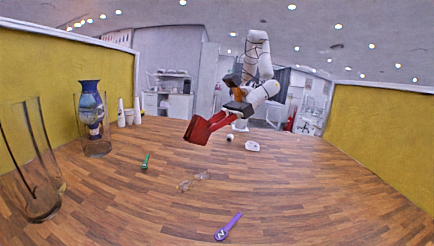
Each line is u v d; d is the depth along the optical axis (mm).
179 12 1957
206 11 1900
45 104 338
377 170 445
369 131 555
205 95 3037
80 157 411
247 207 348
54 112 390
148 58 2814
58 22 1322
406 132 294
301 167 571
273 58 4571
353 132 698
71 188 262
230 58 5627
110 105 823
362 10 716
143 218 266
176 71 2756
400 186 275
